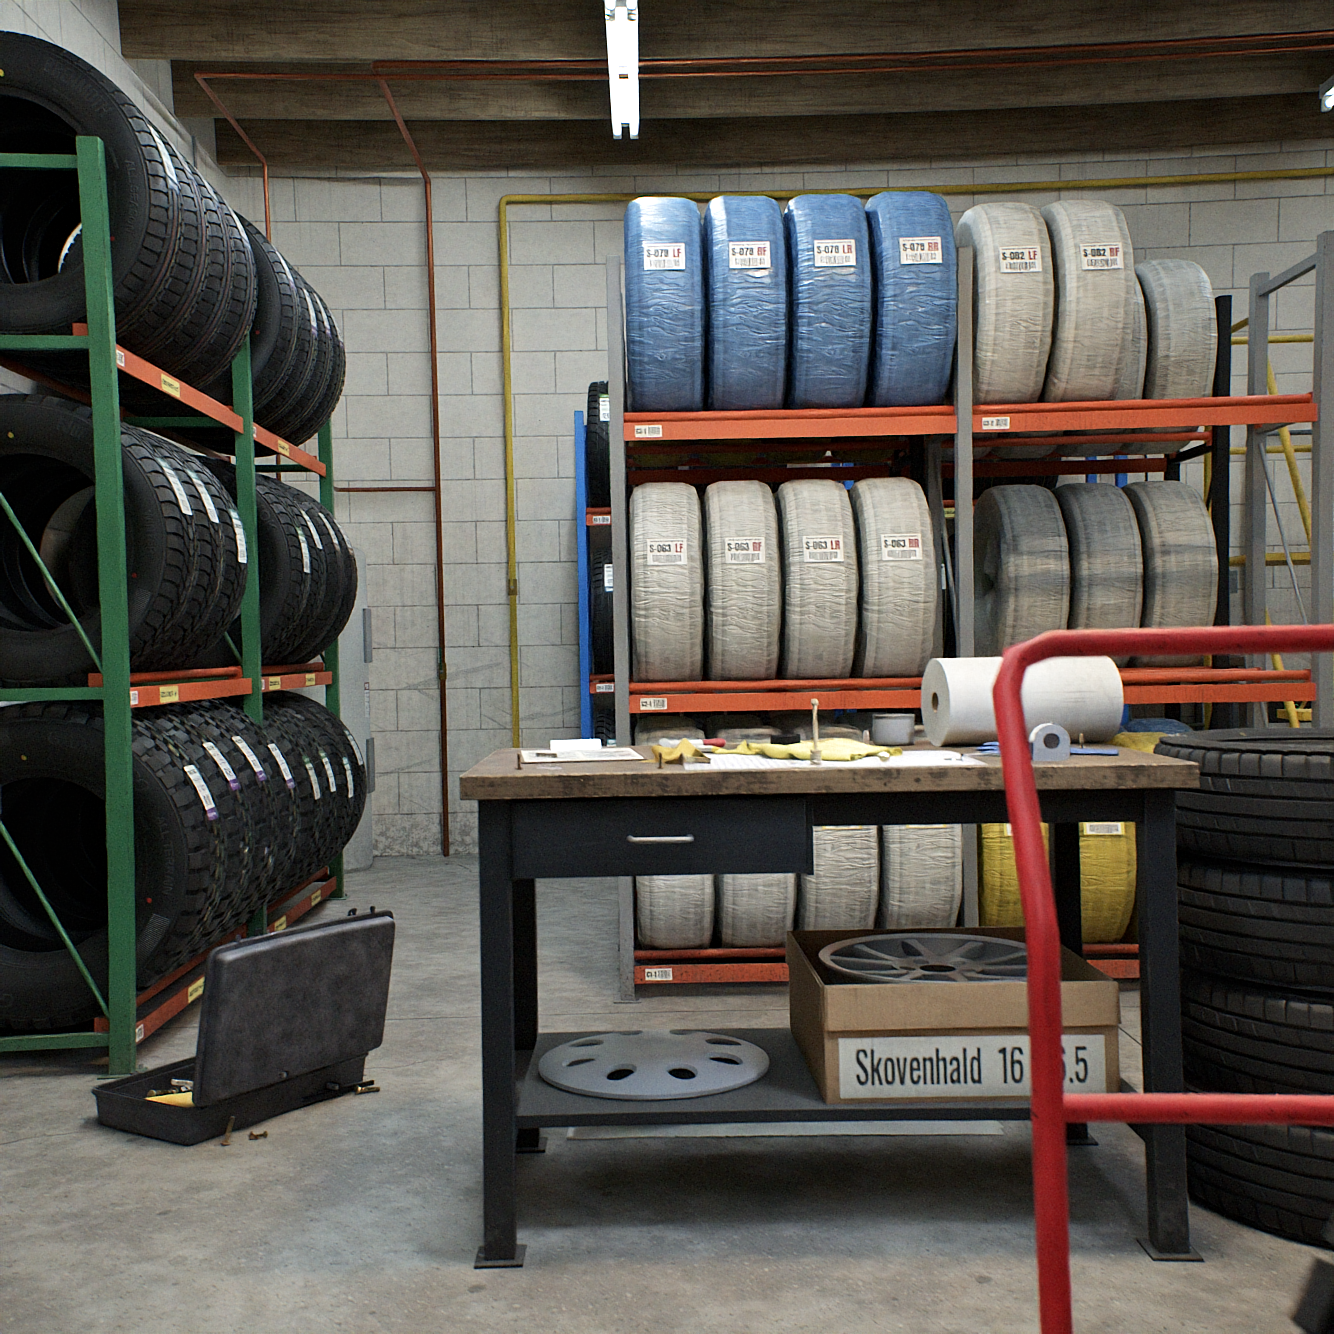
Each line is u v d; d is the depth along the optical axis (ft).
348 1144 10.240
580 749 9.673
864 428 13.955
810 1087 8.780
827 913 13.884
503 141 23.397
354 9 19.375
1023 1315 7.566
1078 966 9.136
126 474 12.143
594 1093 8.641
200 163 22.522
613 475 13.876
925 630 13.838
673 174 23.963
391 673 24.144
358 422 24.025
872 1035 8.460
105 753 12.021
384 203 23.932
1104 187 24.038
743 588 13.685
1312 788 8.256
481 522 24.089
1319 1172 8.355
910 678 14.177
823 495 14.072
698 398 14.029
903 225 13.708
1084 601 16.081
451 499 24.074
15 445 12.213
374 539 24.080
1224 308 16.244
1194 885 8.845
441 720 23.945
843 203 13.956
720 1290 7.849
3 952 12.396
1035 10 19.460
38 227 14.464
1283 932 8.410
